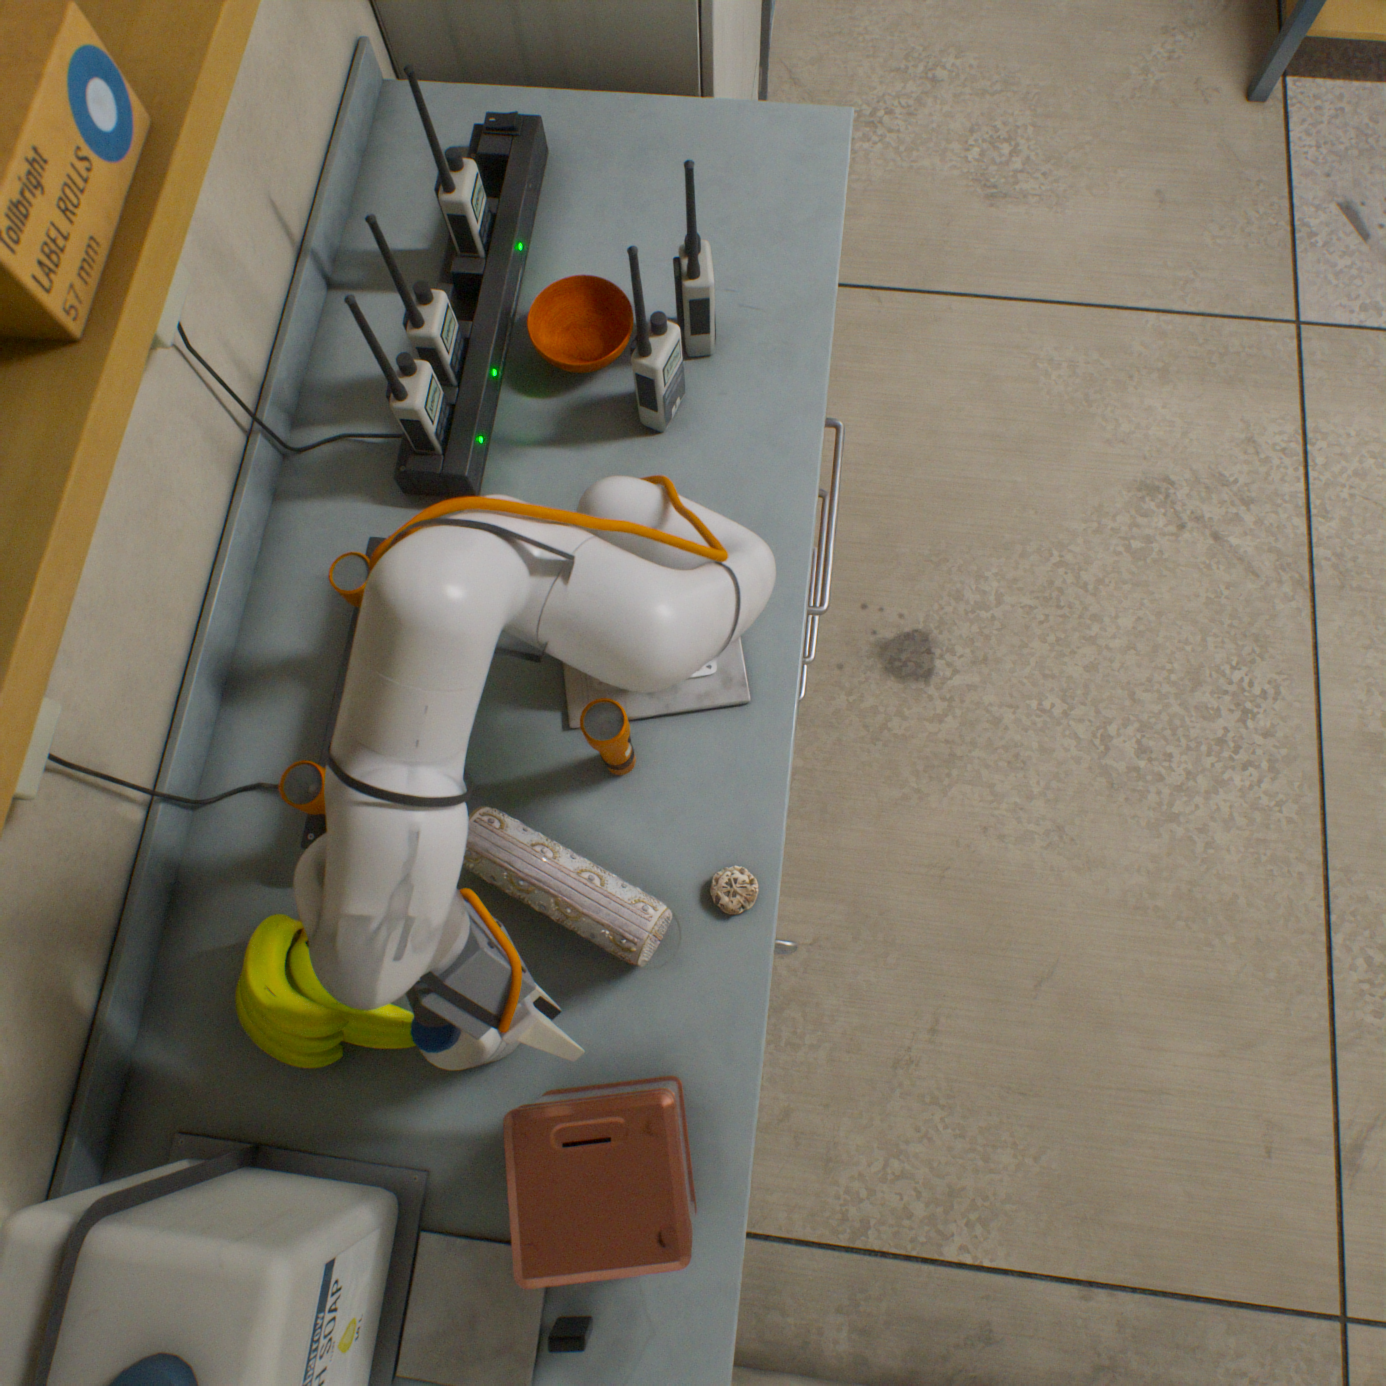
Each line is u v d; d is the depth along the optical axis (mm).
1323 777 1893
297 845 1028
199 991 992
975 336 2187
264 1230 729
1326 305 2169
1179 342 2160
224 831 1036
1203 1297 1665
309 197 1176
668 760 1035
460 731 597
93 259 463
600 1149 763
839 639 2010
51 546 434
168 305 880
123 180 478
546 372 1169
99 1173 943
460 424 1091
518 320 1190
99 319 464
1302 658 1956
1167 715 1937
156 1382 635
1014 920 1845
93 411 452
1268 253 2212
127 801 954
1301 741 1911
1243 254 2214
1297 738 1913
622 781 1031
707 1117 939
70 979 897
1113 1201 1709
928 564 2045
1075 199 2274
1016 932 1839
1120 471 2083
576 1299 902
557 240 1219
